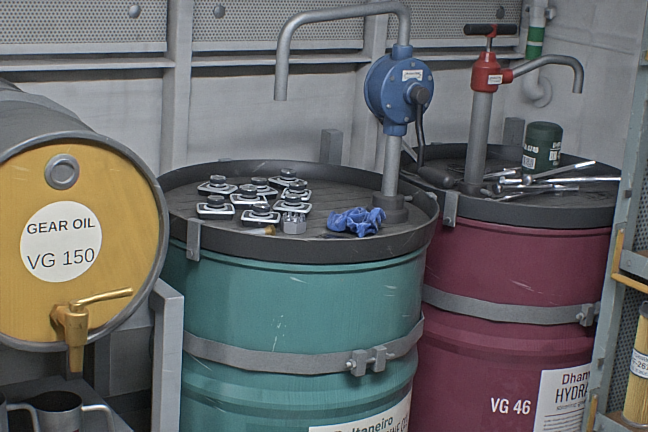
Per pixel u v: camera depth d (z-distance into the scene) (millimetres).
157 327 2013
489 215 2371
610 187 2720
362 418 2181
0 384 2524
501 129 3182
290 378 2098
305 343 2080
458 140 3100
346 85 2832
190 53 2480
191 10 2451
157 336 2017
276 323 2066
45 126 1789
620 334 2410
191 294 2121
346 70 2818
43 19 2311
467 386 2503
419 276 2231
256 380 2103
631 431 2332
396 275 2136
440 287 2484
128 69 2483
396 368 2220
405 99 2193
